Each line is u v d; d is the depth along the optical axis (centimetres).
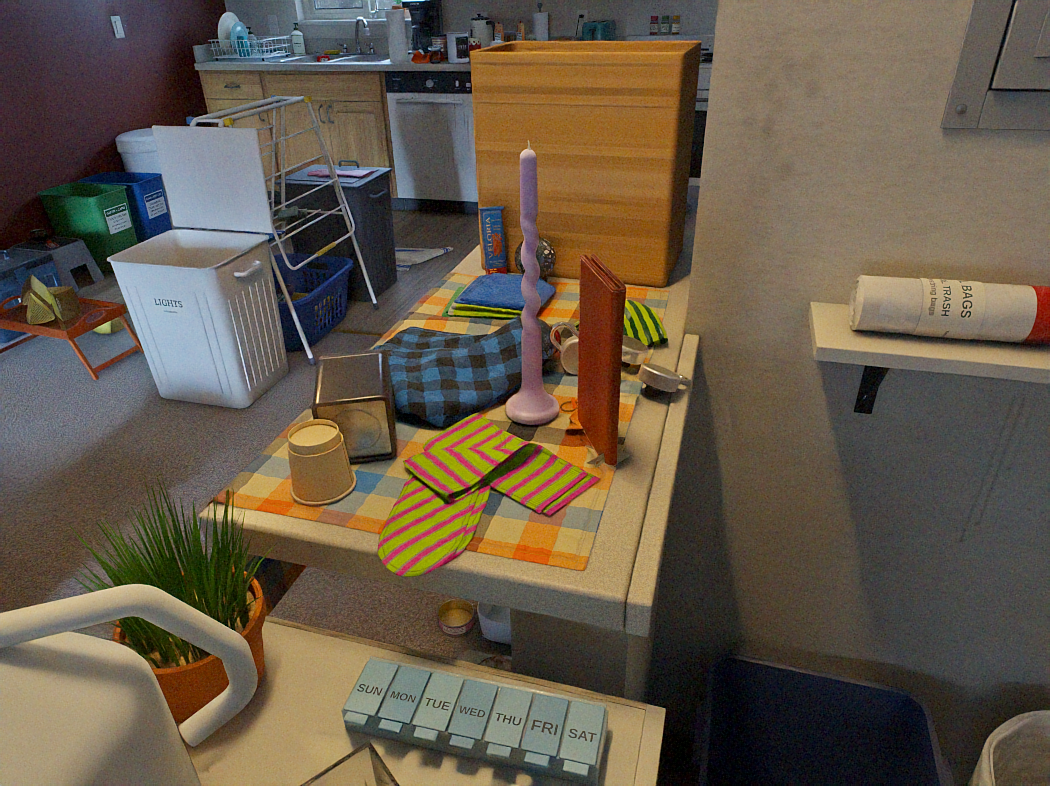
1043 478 92.9
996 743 99.8
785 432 100.2
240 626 58.4
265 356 269.5
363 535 63.4
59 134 393.2
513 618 66.7
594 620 58.1
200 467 231.9
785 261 88.8
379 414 70.6
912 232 83.1
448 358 83.3
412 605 178.4
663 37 429.7
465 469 69.0
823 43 76.5
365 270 331.4
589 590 57.0
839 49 76.3
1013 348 77.8
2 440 249.0
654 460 72.1
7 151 366.5
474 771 54.7
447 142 443.5
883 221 83.4
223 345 249.0
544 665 68.7
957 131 76.9
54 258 359.5
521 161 66.1
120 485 224.7
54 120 389.3
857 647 115.3
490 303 101.1
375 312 336.7
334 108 453.0
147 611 41.1
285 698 60.7
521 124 106.1
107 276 388.5
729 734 123.9
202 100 493.2
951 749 120.2
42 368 295.8
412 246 418.7
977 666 110.4
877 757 116.6
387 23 422.9
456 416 78.7
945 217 81.3
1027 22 70.1
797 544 108.8
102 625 175.4
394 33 423.6
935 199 80.7
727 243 89.7
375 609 177.5
